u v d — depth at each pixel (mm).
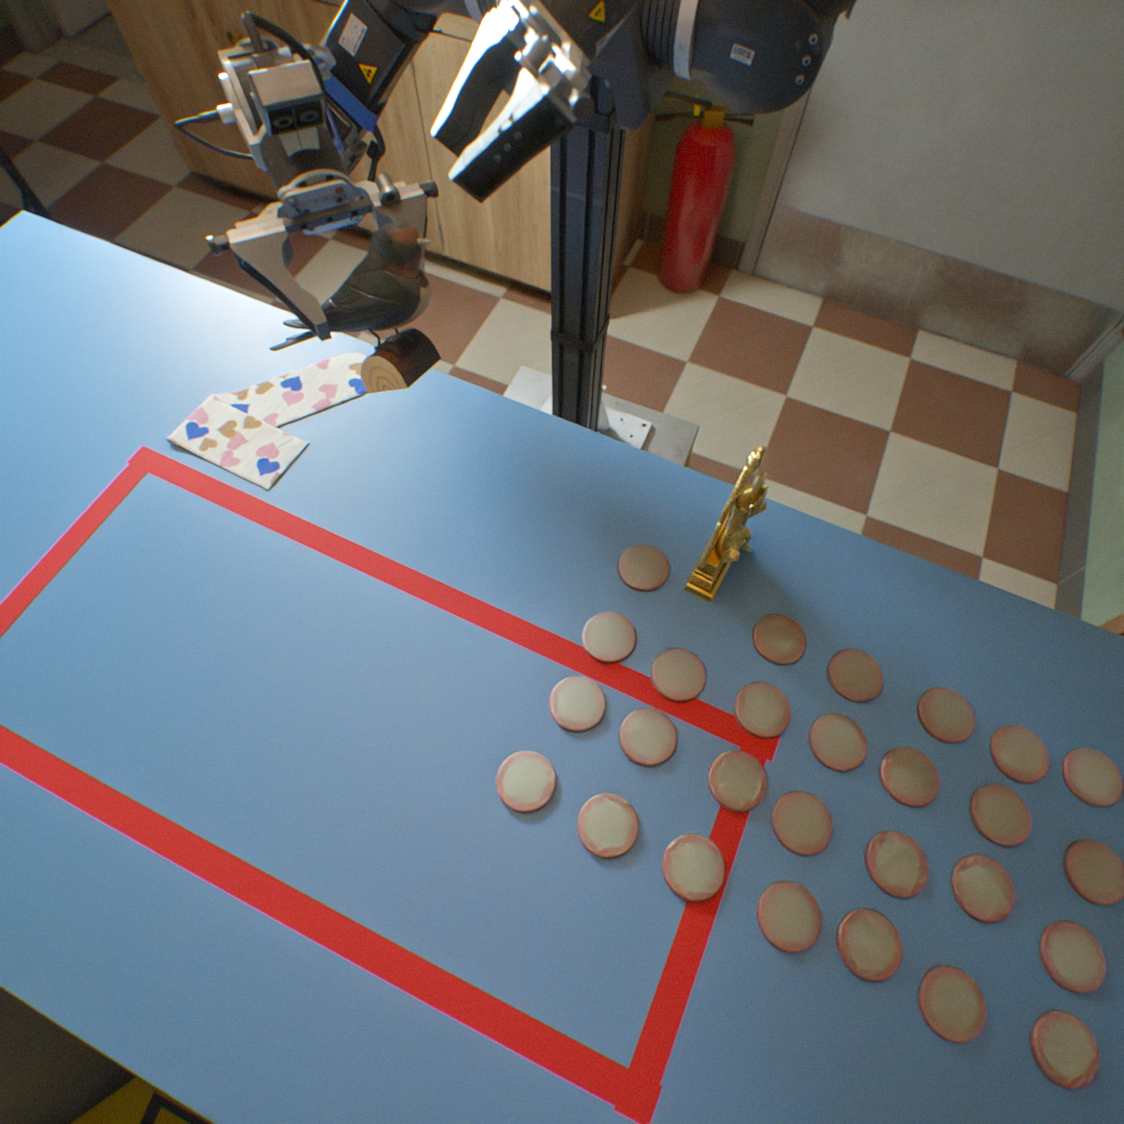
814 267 1995
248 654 667
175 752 622
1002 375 1963
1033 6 1328
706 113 1639
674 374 1912
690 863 592
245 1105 507
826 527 762
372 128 679
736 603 715
